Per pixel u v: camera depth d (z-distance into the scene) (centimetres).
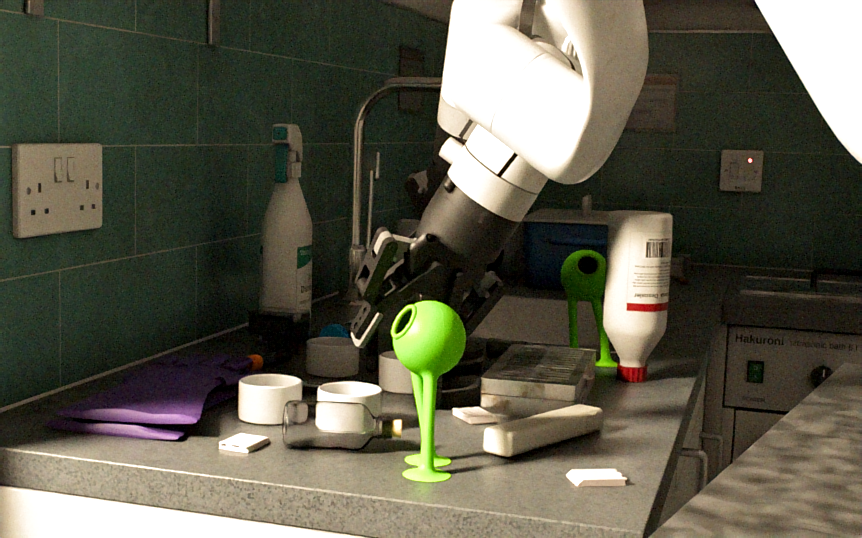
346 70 195.4
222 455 99.7
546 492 92.1
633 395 127.3
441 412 117.1
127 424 105.6
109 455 98.7
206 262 151.4
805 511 79.4
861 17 38.1
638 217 130.1
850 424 104.1
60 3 117.3
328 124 189.2
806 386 198.6
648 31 257.1
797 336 198.2
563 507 88.6
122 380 127.3
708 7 253.5
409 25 226.5
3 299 111.7
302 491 91.7
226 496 93.9
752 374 200.6
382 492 90.9
